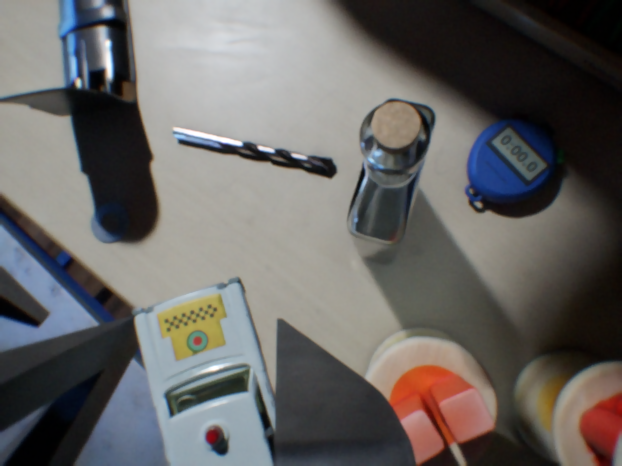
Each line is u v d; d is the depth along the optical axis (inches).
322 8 16.33
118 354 5.28
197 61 16.63
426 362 11.40
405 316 14.89
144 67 16.83
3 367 3.90
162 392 5.20
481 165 14.44
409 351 11.47
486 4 15.24
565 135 14.96
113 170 16.53
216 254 15.79
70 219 16.51
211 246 15.84
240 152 16.09
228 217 15.88
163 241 16.04
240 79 16.38
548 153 14.26
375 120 7.33
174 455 4.81
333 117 15.86
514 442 14.13
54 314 19.53
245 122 16.19
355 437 2.79
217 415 4.88
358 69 15.95
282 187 15.79
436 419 11.24
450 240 14.99
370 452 2.68
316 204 15.60
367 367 14.84
